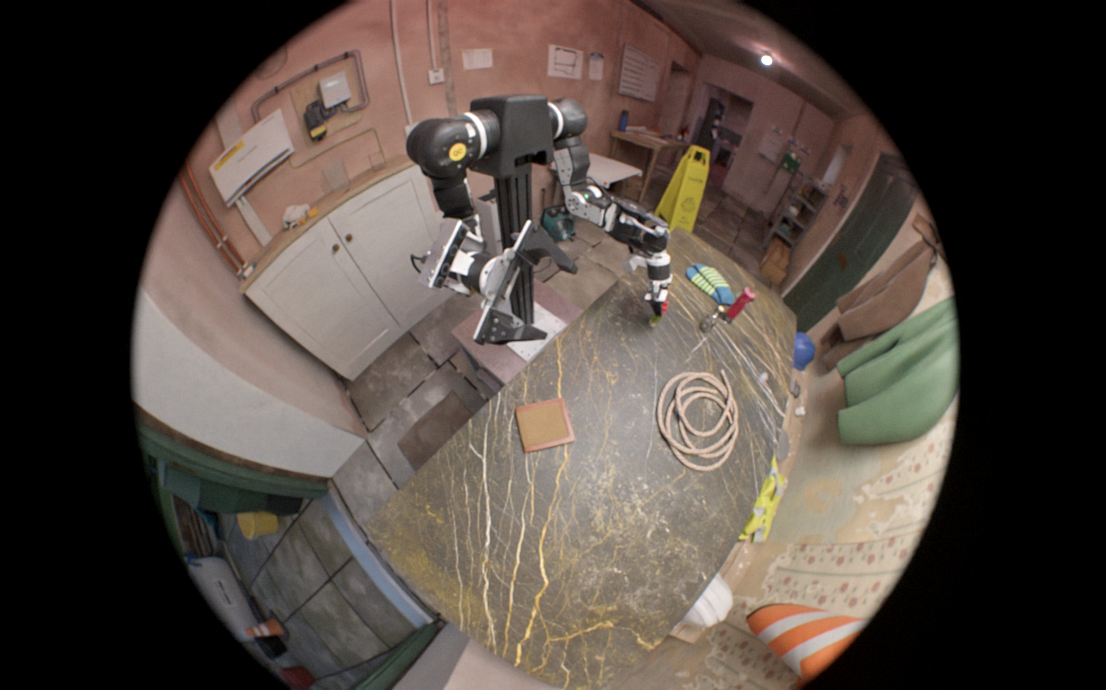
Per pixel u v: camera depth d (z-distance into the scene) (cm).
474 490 45.9
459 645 40.8
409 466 112.2
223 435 34.5
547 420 51.7
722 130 406.3
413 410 126.4
